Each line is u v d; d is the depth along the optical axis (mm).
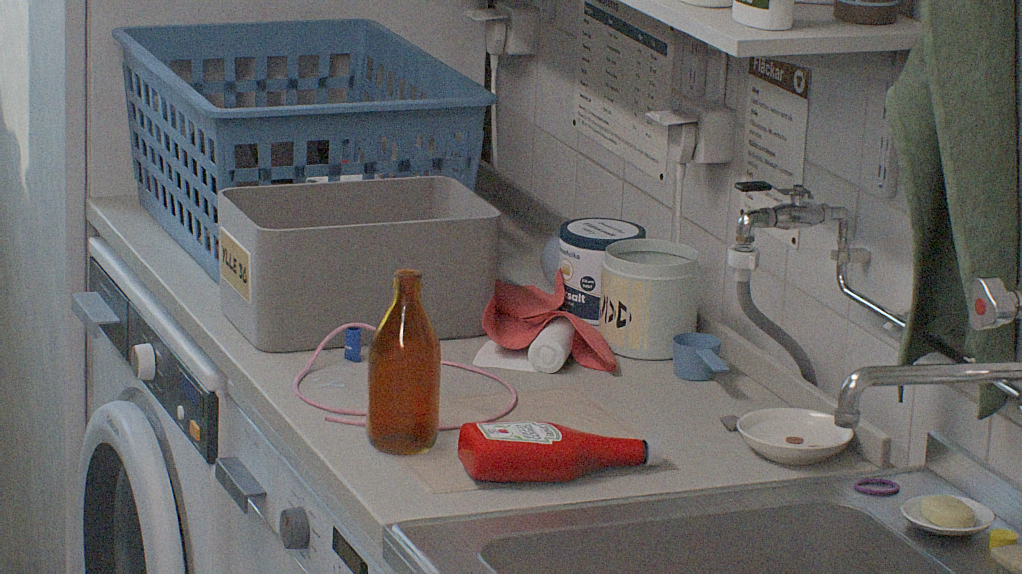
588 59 3664
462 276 3203
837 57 2864
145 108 3598
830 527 2785
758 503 2766
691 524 2731
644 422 2981
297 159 3319
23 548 4190
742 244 2934
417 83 3608
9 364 4189
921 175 2704
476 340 3228
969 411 2827
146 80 3567
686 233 3427
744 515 2752
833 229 3071
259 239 3105
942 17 2669
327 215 3315
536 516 2705
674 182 3450
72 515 3890
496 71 3982
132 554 3760
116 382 3676
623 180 3595
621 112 3577
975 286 2570
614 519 2707
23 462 4143
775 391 3084
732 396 3077
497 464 2755
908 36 2778
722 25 2770
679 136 3280
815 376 3049
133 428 3478
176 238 3551
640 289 3158
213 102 3785
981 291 2560
